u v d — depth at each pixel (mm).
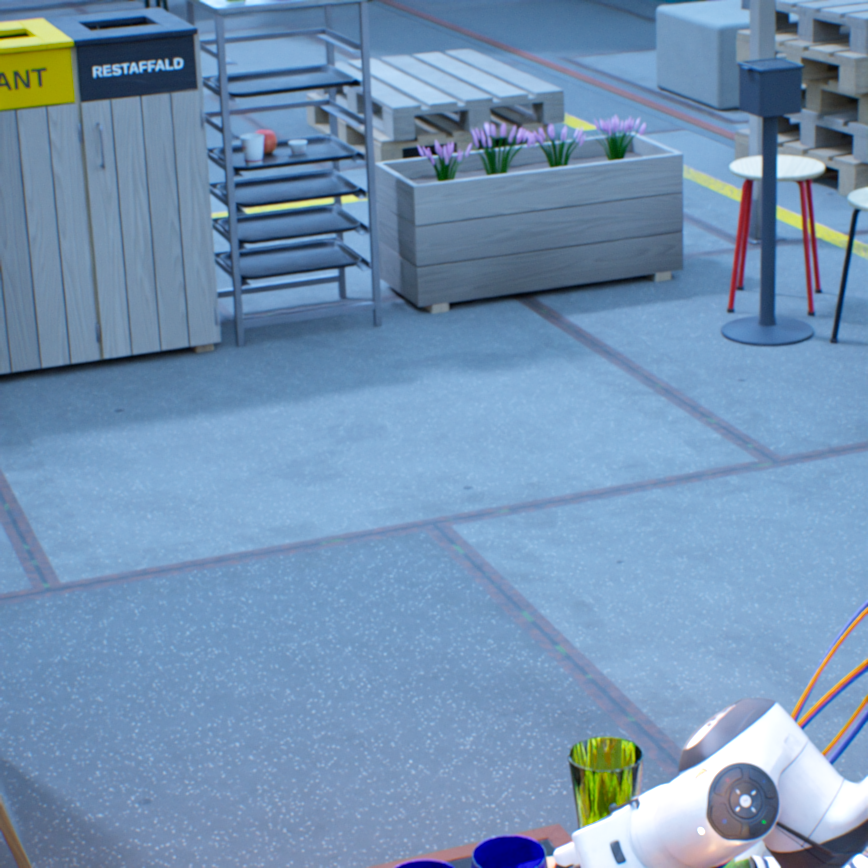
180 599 5130
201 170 6752
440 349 6908
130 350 6848
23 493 5832
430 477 5835
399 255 7376
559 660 4745
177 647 4879
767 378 6516
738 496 5621
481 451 6010
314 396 6513
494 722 4480
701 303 7286
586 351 6833
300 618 5004
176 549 5423
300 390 6572
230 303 7496
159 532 5534
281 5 6709
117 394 6601
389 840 4045
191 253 6823
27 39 6528
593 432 6123
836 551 5255
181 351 6991
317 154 7090
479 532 5456
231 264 6933
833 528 5393
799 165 7102
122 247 6787
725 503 5578
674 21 10565
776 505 5552
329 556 5345
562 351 6842
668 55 10685
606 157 7705
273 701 4608
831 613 4920
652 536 5389
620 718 4475
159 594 5163
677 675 4653
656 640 4822
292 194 7087
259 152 6955
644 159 7393
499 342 6955
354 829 4088
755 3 7747
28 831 4120
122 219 6709
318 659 4795
